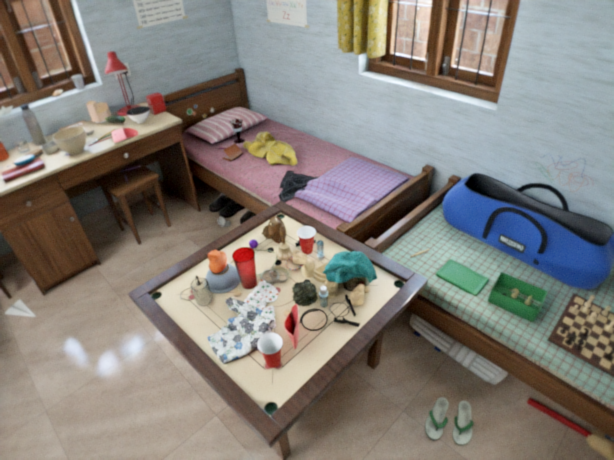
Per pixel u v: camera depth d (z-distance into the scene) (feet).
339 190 7.330
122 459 5.148
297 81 9.326
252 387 4.029
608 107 5.055
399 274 5.132
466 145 6.974
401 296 4.836
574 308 5.004
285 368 4.193
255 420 3.685
